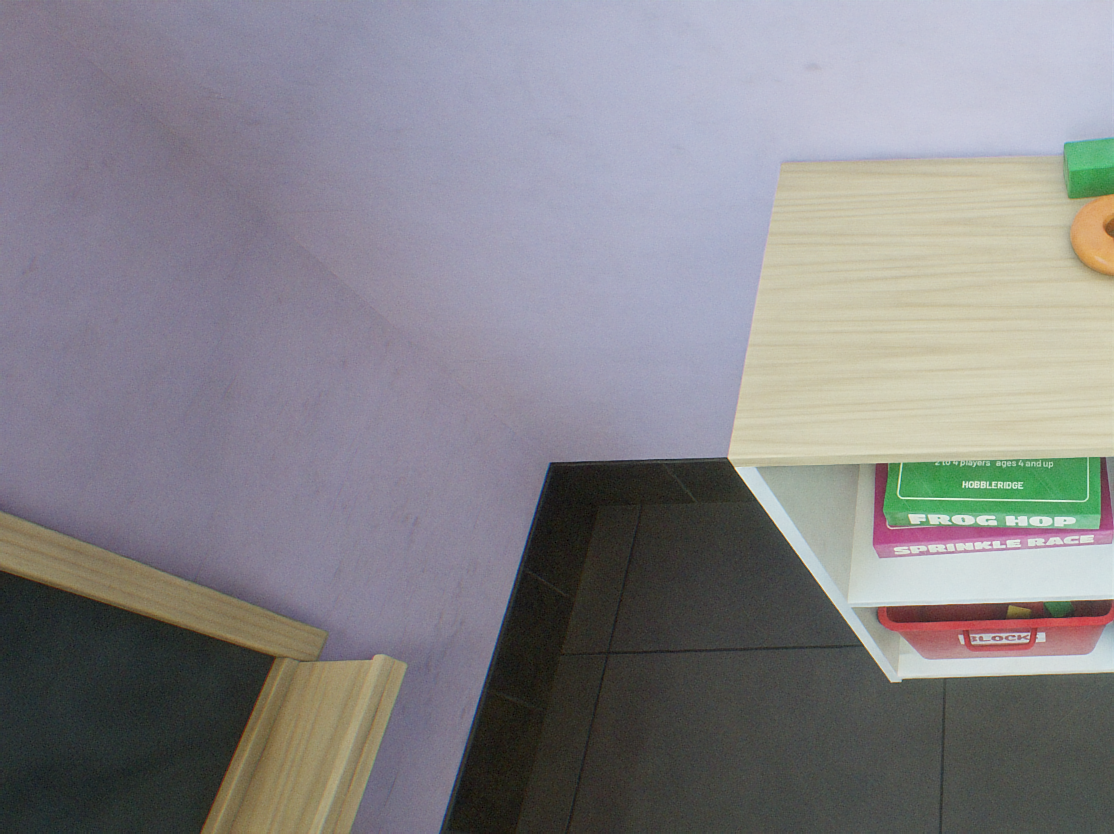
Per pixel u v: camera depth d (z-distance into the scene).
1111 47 0.751
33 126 0.689
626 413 1.275
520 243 0.947
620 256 0.971
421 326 1.074
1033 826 1.274
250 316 0.875
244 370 0.867
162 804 0.755
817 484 0.881
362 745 0.840
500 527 1.271
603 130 0.814
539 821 1.282
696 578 1.475
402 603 1.072
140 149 0.772
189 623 0.773
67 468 0.706
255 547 0.873
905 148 0.844
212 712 0.802
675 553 1.498
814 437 0.681
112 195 0.747
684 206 0.905
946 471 0.971
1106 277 0.763
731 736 1.342
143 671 0.742
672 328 1.093
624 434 1.331
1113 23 0.731
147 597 0.736
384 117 0.794
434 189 0.874
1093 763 1.318
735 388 1.223
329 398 0.970
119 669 0.723
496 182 0.868
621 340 1.113
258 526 0.877
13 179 0.675
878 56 0.752
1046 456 0.686
